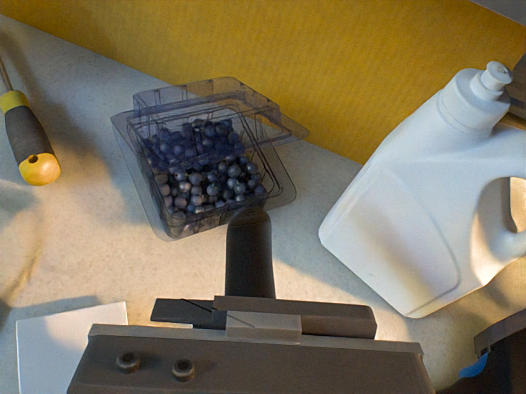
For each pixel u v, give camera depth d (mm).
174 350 133
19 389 329
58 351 347
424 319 460
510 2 191
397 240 387
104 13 491
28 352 342
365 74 468
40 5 502
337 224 430
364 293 458
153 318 144
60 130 467
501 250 361
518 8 191
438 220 347
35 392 330
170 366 128
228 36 475
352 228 417
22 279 390
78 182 444
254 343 138
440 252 363
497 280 503
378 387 128
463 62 438
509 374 394
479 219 335
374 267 432
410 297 424
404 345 144
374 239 406
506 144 314
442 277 379
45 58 505
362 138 515
